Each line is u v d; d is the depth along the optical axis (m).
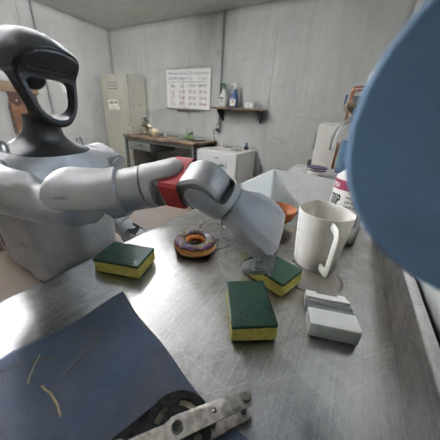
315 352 0.330
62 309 0.370
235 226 0.287
